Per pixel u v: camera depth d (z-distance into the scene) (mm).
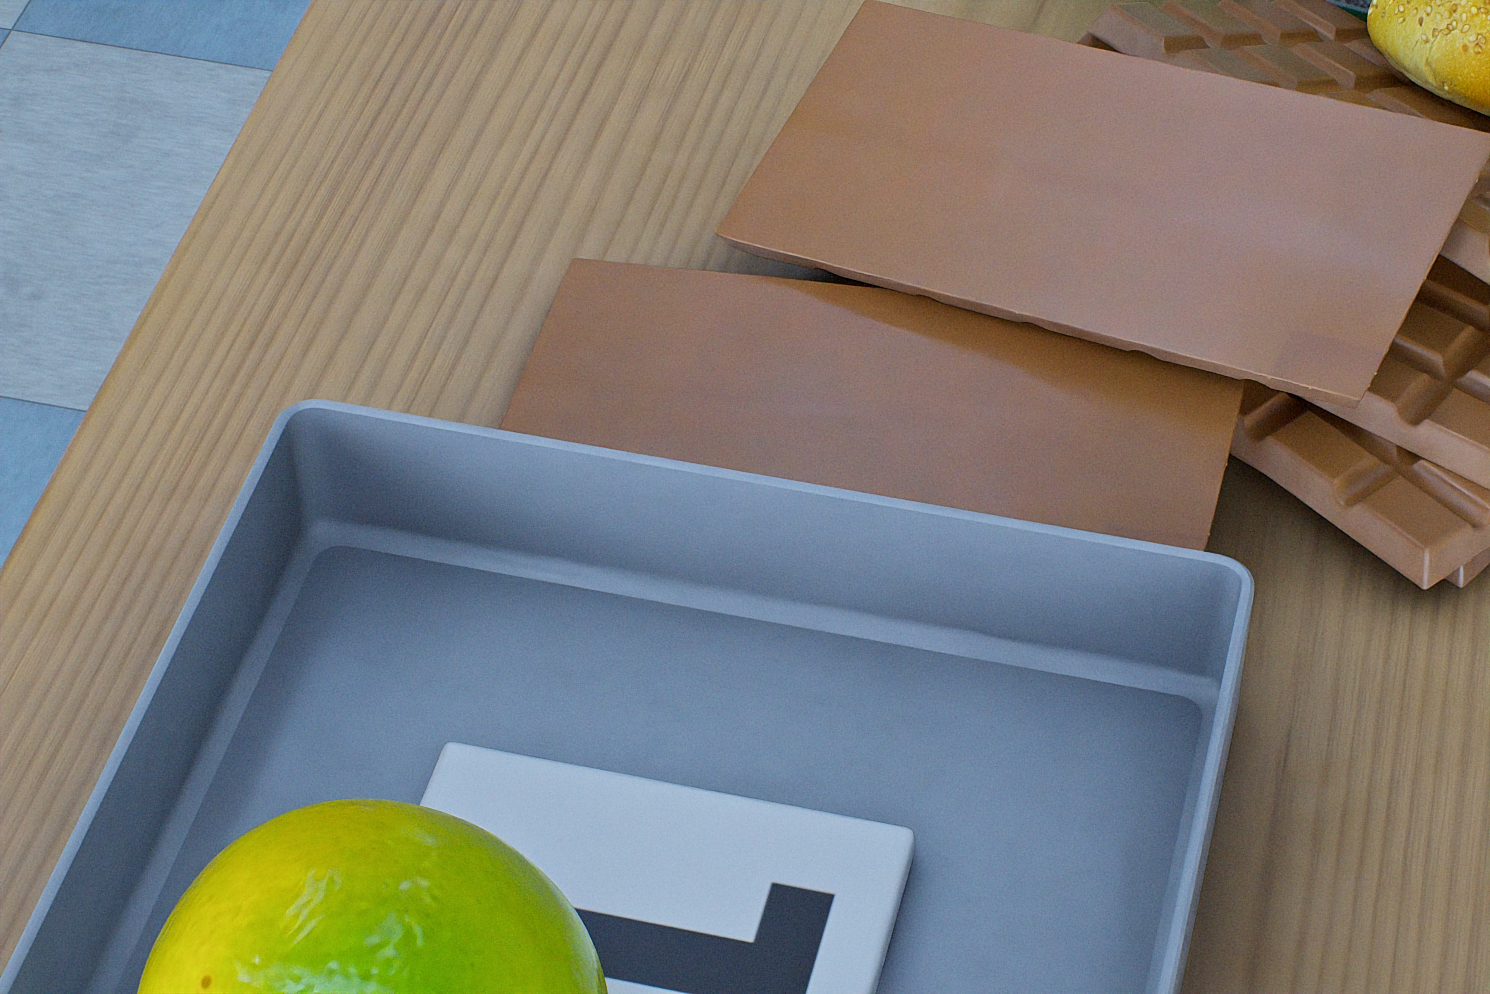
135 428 789
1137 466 749
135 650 742
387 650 737
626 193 845
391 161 854
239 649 729
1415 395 764
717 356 786
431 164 853
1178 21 843
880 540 724
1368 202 767
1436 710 731
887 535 723
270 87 874
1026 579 722
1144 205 782
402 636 740
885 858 688
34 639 745
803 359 782
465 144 858
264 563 735
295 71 878
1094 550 712
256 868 592
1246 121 790
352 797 709
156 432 788
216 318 814
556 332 796
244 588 725
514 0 898
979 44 823
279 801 709
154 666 686
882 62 827
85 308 1983
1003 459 754
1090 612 724
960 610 733
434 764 715
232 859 599
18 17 2167
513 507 744
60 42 2150
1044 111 805
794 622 742
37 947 642
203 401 795
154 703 682
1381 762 721
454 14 894
